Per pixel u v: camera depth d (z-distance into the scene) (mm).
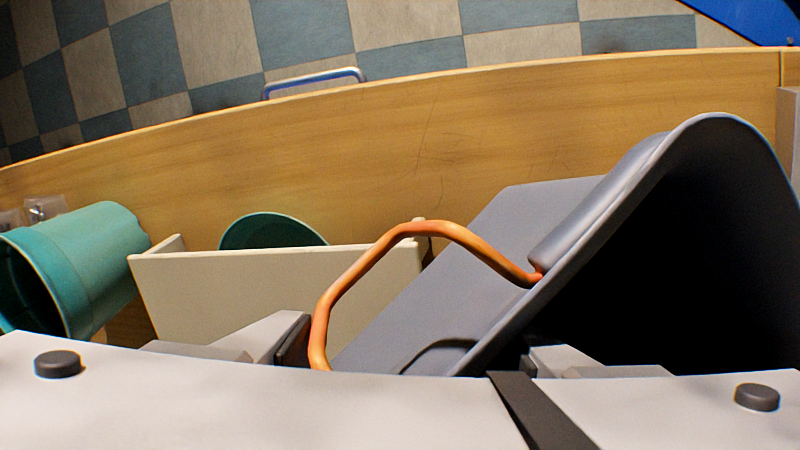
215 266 410
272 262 392
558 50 1141
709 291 168
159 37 1399
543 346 103
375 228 440
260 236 471
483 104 373
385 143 406
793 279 131
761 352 156
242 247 481
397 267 363
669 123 340
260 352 88
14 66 1612
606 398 54
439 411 50
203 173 466
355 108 401
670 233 164
